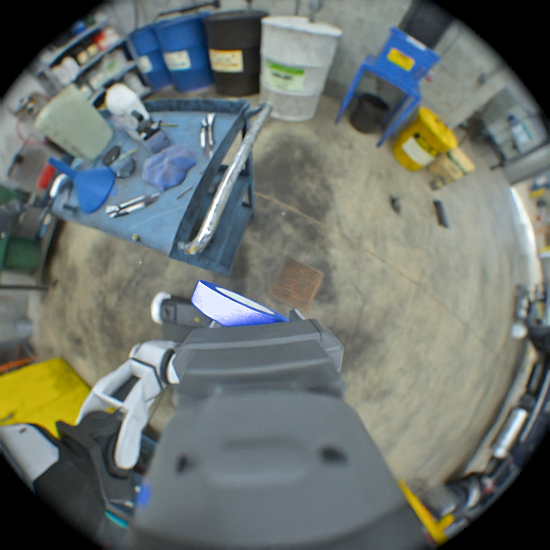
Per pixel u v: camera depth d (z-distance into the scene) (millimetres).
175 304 969
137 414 299
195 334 114
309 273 1224
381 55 472
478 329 1301
